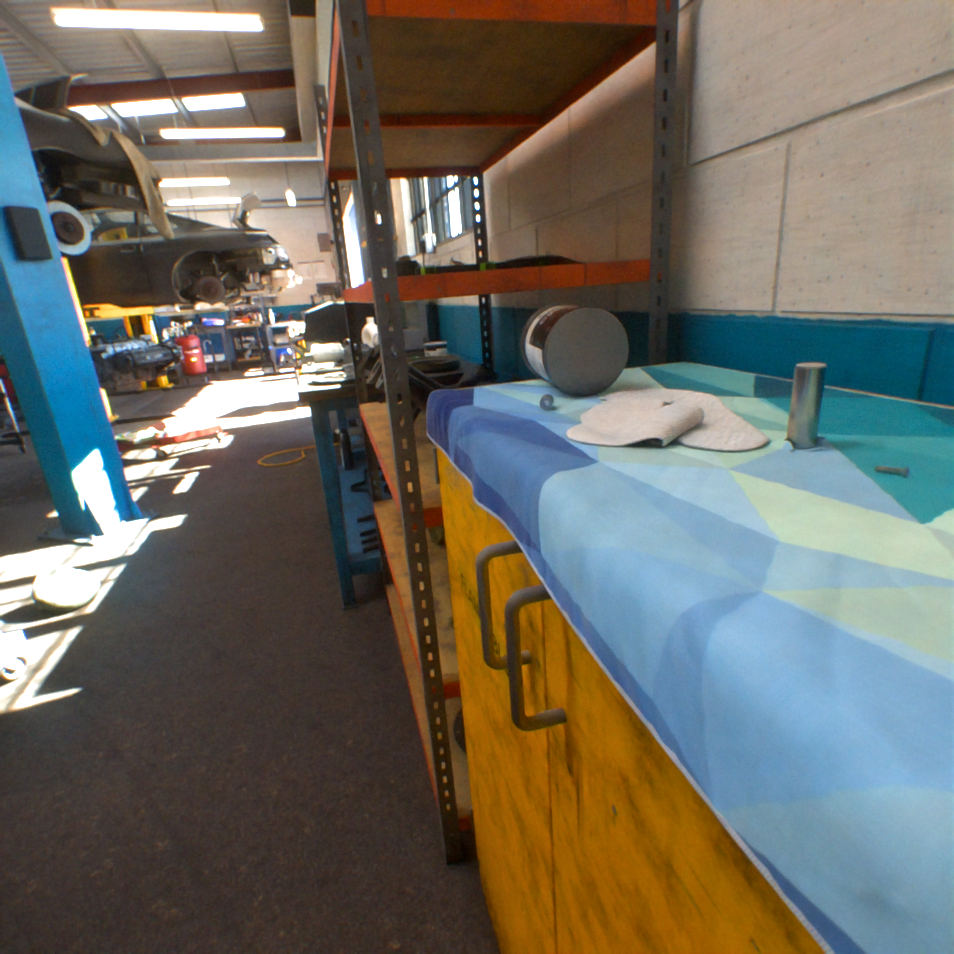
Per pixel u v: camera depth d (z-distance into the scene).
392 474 1.167
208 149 5.264
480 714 0.864
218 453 4.866
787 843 0.196
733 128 0.804
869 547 0.293
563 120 1.298
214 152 5.283
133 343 4.661
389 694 1.768
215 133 8.644
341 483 3.181
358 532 2.500
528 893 0.721
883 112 0.599
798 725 0.194
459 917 1.125
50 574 2.458
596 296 1.274
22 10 6.545
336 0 0.735
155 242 6.599
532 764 0.597
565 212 1.367
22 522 3.557
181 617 2.307
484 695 0.807
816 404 0.441
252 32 7.916
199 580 2.610
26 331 2.824
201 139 11.630
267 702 1.775
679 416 0.506
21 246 2.742
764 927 0.243
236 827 1.357
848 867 0.172
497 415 0.659
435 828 1.315
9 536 3.339
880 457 0.423
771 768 0.201
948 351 0.573
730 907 0.267
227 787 1.472
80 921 1.173
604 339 0.703
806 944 0.219
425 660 1.056
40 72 8.107
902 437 0.465
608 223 1.175
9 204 2.727
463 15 0.765
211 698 1.813
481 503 0.556
